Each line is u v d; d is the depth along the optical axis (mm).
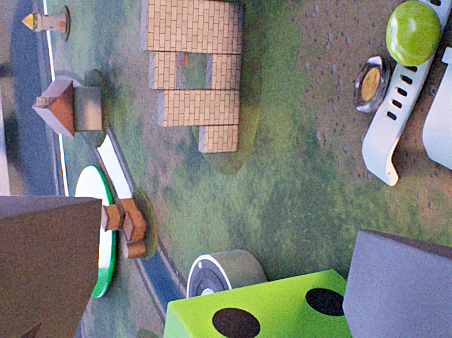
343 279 464
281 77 523
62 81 932
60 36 1112
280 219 537
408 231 408
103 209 792
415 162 399
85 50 990
